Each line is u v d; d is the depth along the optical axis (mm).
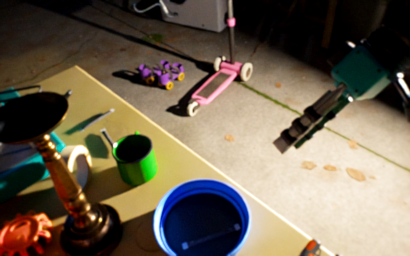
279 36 2695
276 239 607
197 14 2786
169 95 2194
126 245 621
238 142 1815
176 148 804
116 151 721
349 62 419
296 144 535
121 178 745
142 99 2184
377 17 1953
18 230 627
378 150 1694
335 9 2284
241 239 600
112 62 2582
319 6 2761
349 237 1354
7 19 3418
